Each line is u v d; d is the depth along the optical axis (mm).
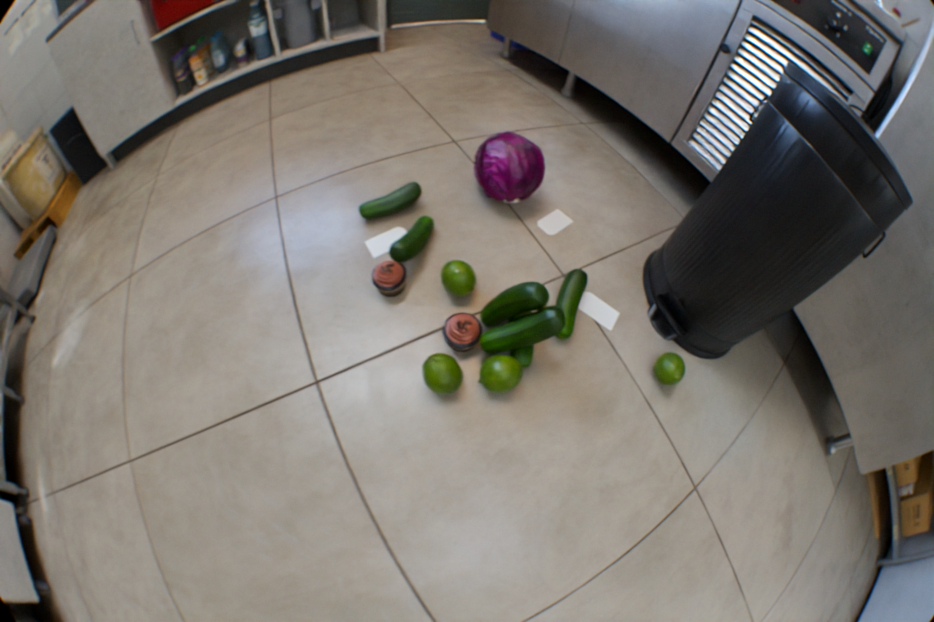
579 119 1006
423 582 364
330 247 629
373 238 648
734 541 393
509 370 476
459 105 960
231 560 321
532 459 474
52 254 521
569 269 658
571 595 363
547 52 965
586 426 506
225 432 429
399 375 520
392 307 578
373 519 407
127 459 345
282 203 682
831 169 198
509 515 429
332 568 356
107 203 665
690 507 436
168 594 235
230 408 451
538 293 460
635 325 610
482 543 404
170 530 311
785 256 322
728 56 441
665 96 675
